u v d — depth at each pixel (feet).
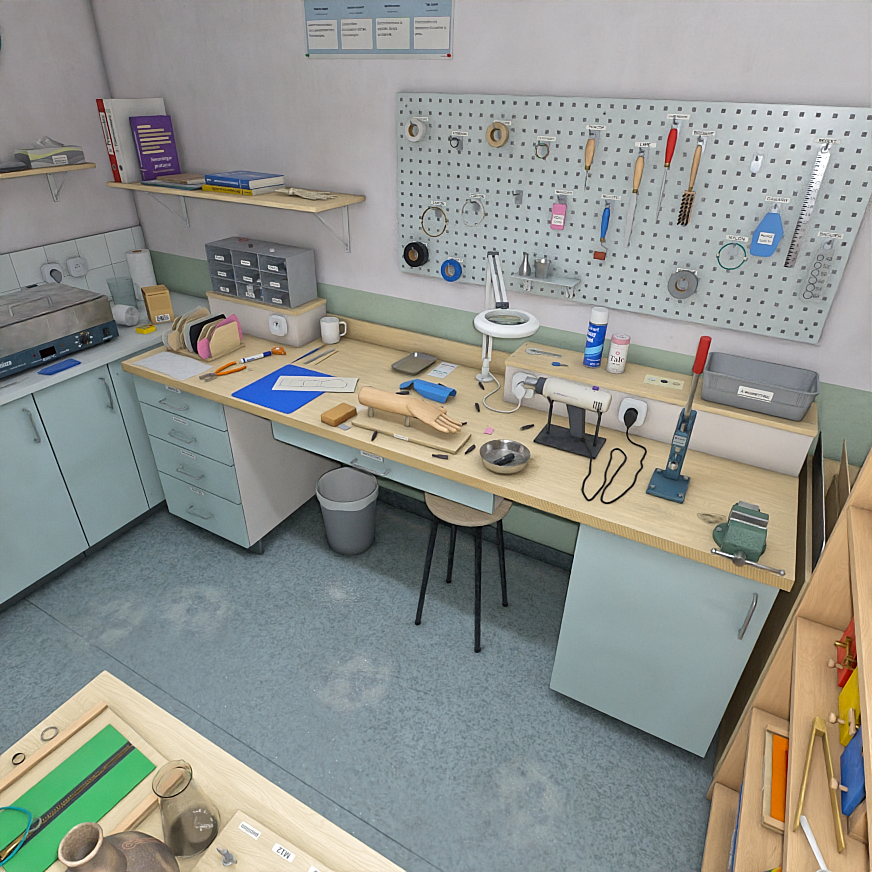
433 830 5.474
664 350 6.421
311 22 6.713
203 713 6.459
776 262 5.529
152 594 7.950
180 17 7.555
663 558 4.994
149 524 9.204
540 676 6.941
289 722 6.389
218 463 7.714
